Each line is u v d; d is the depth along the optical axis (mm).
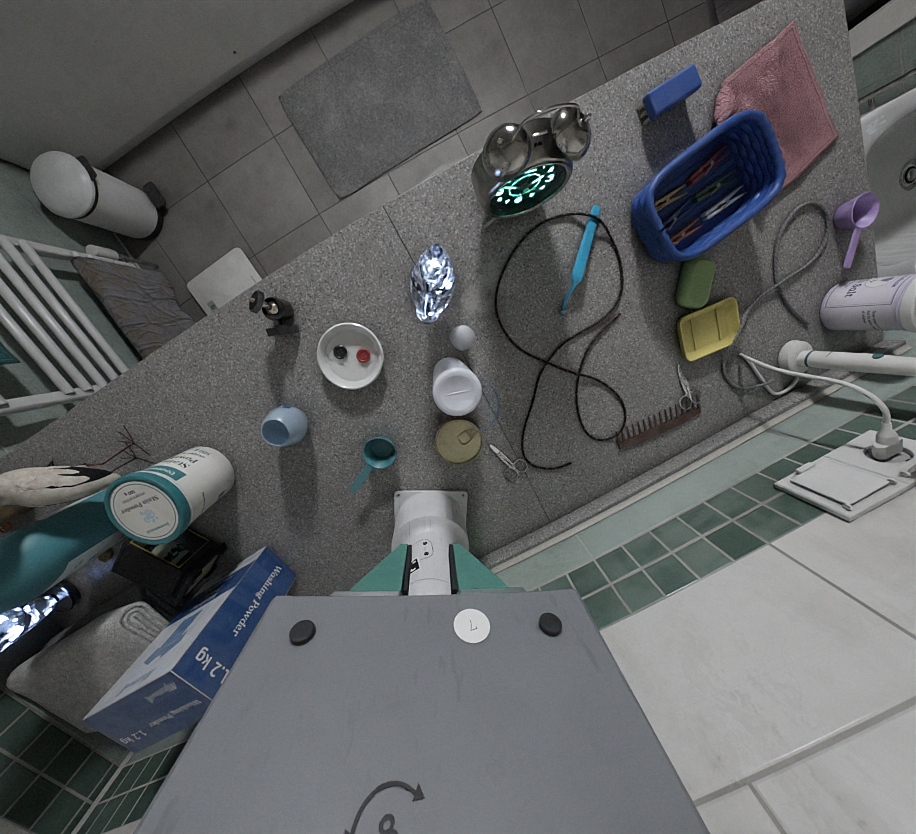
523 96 1087
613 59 1069
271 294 409
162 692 317
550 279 430
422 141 1101
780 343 482
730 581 328
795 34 357
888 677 213
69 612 529
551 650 68
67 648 422
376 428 472
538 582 462
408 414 470
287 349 431
